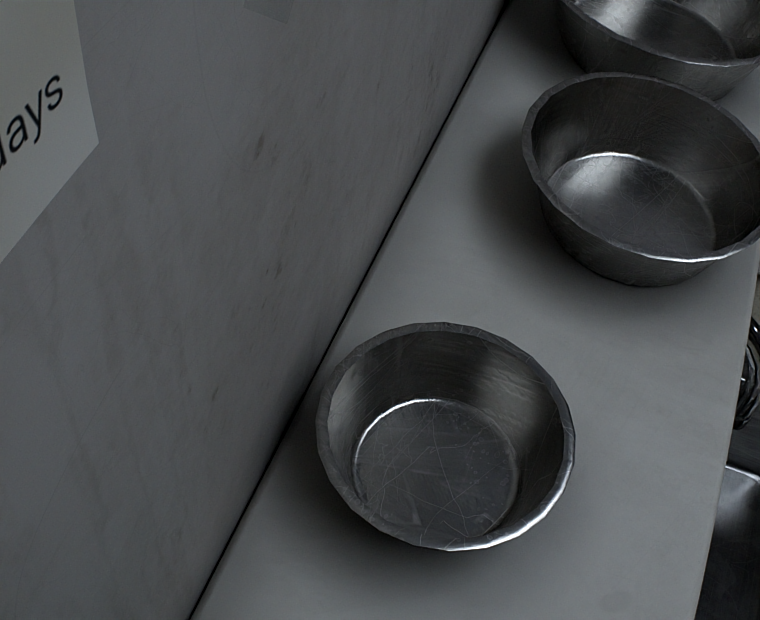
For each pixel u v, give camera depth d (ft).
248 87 0.992
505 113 2.267
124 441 0.990
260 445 1.586
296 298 1.490
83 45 0.655
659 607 1.548
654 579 1.579
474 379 1.723
